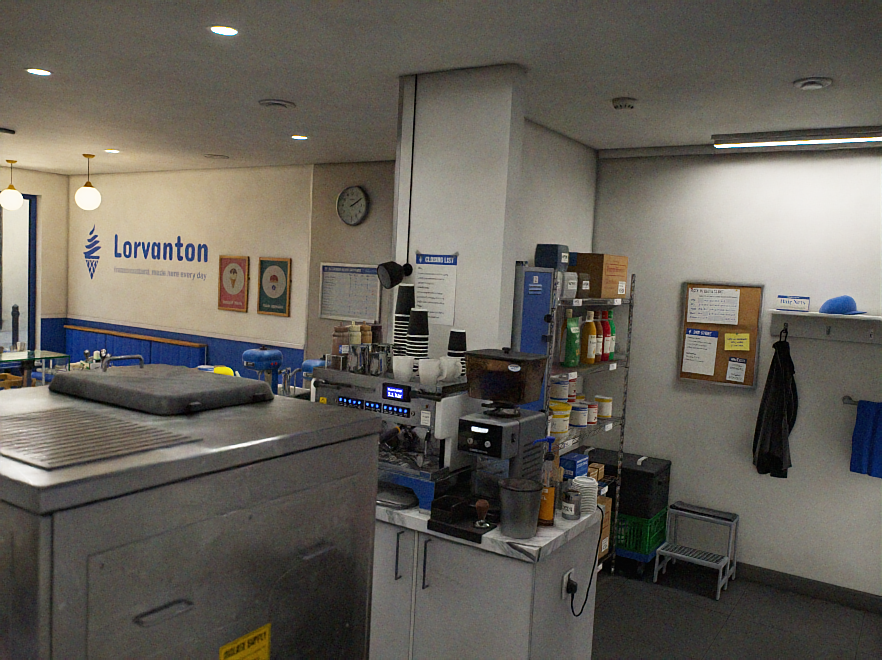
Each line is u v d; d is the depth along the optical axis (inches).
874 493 163.43
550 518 100.49
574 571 105.42
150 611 46.09
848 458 165.92
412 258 129.81
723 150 175.98
